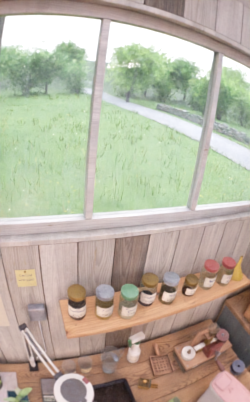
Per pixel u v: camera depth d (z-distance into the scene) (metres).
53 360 1.038
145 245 0.918
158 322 1.199
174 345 1.200
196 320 1.368
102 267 0.884
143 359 1.105
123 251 0.889
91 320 0.814
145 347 1.176
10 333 0.858
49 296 0.849
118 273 0.927
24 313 0.840
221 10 0.629
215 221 1.023
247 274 1.392
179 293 0.995
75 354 1.073
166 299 0.910
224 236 1.099
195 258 1.076
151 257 0.958
